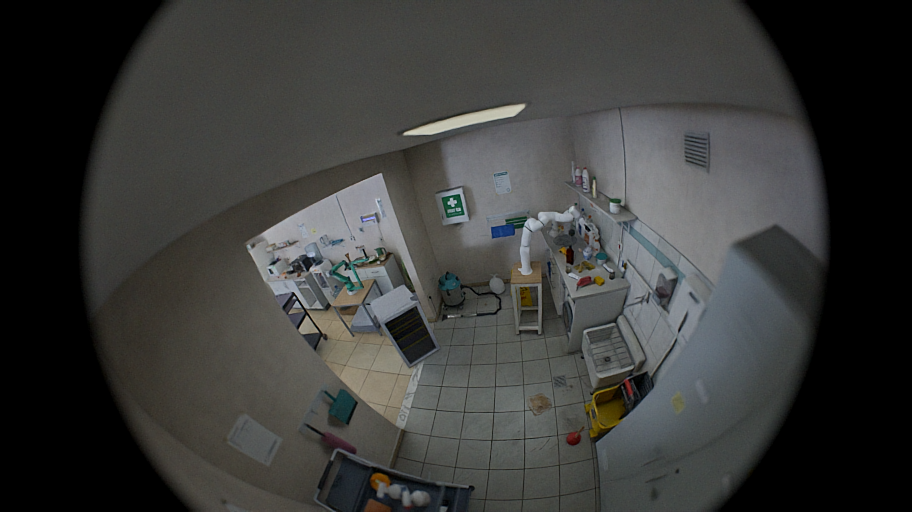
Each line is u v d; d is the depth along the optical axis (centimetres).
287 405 71.9
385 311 220.0
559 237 254.4
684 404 31.4
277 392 69.9
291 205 107.0
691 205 70.3
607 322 175.9
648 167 106.0
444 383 212.2
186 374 26.8
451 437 151.9
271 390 67.0
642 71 26.6
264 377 66.4
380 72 22.2
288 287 375.4
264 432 50.3
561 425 134.6
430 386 211.5
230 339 55.8
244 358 59.7
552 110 131.5
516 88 50.0
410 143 199.1
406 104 44.4
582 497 64.8
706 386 24.2
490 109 79.1
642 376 105.0
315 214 350.5
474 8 11.9
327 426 90.1
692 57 11.0
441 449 141.4
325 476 60.5
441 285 308.5
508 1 10.8
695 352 34.8
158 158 6.0
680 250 84.6
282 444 55.6
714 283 54.1
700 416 20.8
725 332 23.0
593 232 212.9
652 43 13.0
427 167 286.3
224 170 24.9
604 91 56.6
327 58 13.7
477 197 295.1
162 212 14.5
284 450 54.3
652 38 11.7
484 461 123.7
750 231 29.0
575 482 80.4
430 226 326.1
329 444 79.7
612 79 38.1
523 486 93.2
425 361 246.1
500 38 18.8
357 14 9.2
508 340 246.6
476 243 327.1
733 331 19.8
